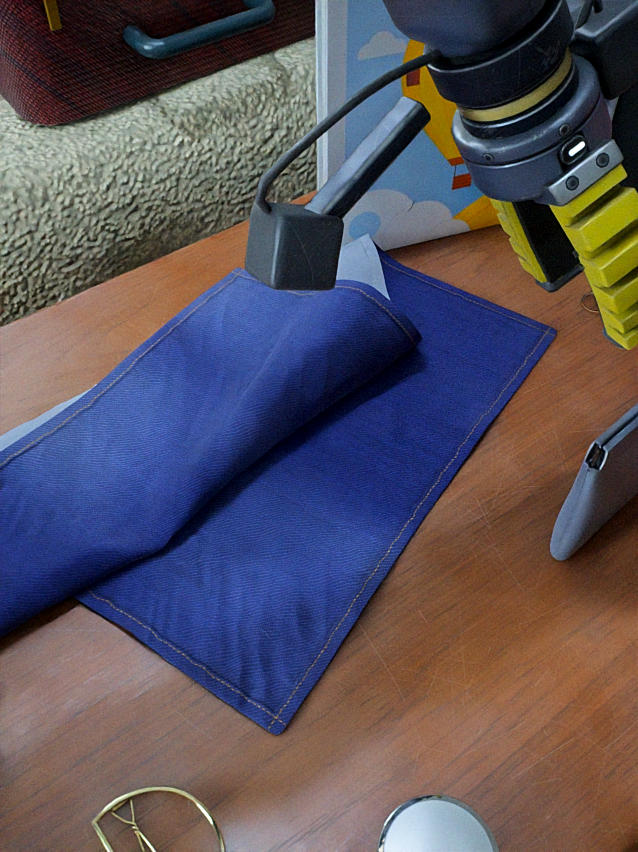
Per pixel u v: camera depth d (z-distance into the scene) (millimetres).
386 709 399
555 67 261
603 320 326
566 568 447
